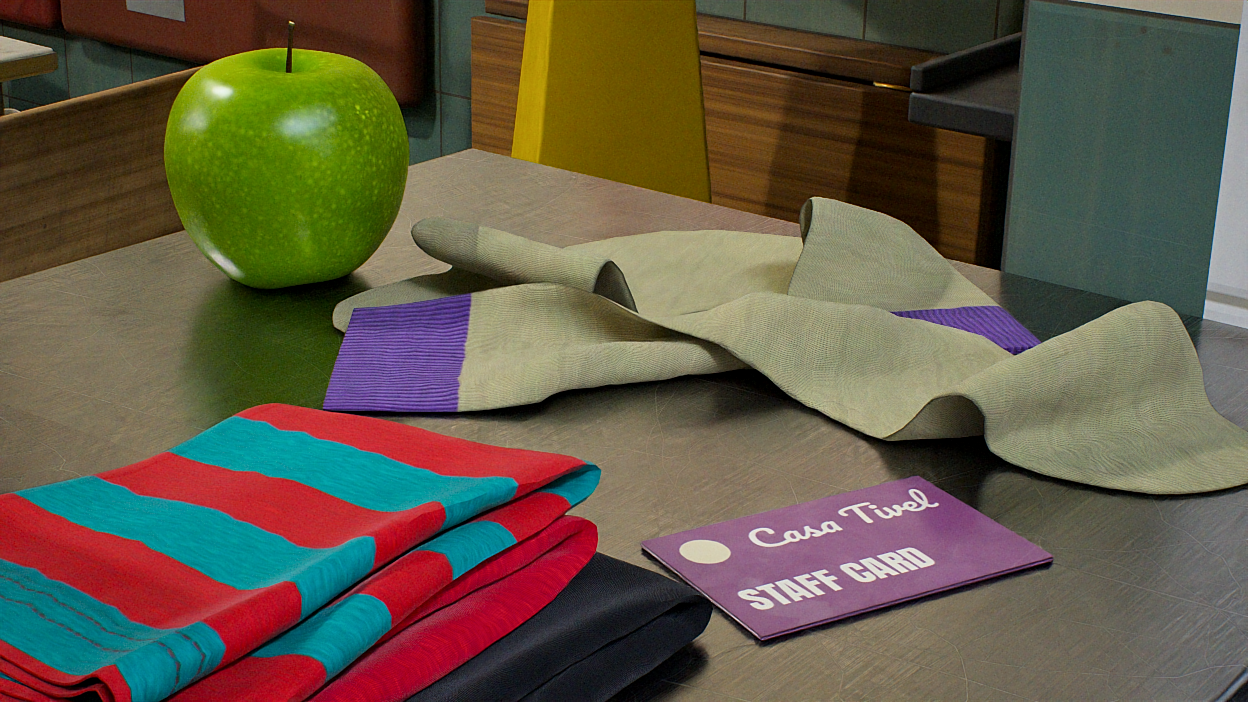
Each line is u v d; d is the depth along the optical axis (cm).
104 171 146.8
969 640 44.5
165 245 70.5
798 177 202.9
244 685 37.1
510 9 224.4
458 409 56.3
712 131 208.2
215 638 37.2
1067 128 67.0
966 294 66.2
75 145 143.3
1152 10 64.0
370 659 39.7
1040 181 68.2
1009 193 69.1
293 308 64.5
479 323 61.6
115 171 147.8
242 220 63.2
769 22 211.9
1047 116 67.4
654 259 69.2
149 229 153.3
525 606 42.7
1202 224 64.9
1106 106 65.9
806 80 199.2
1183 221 65.3
